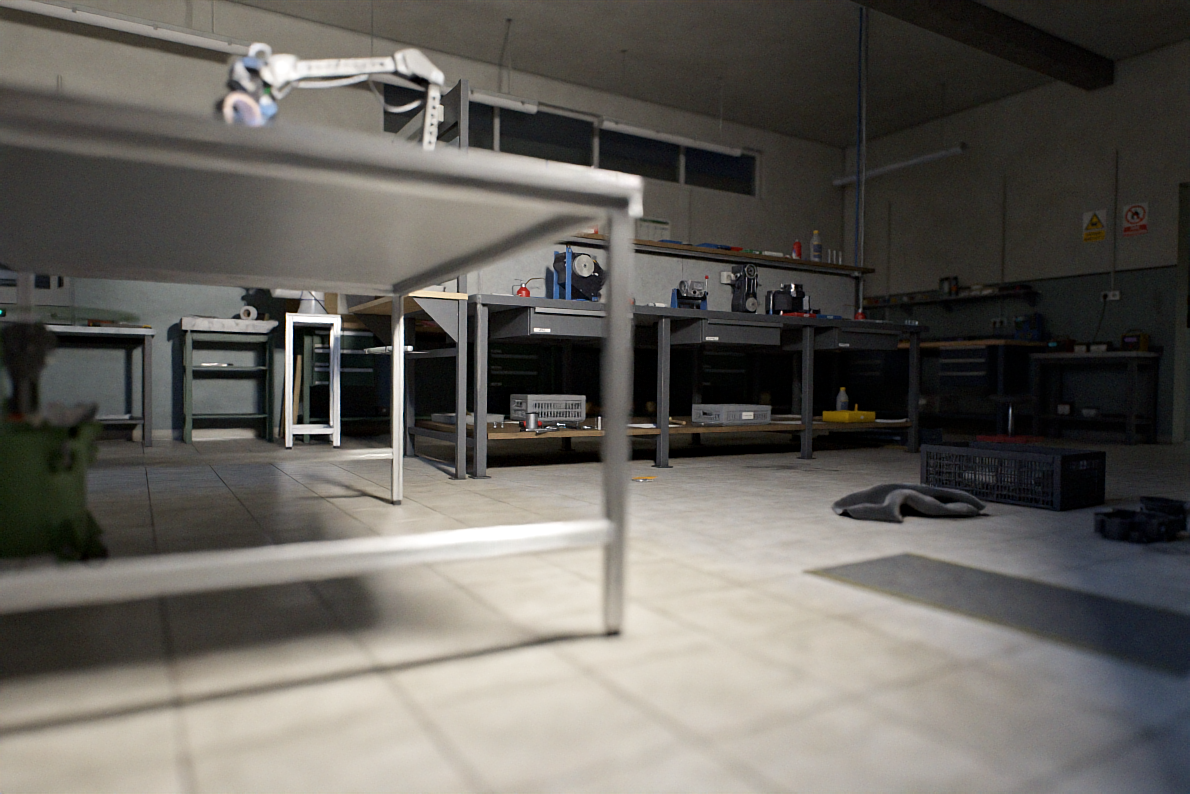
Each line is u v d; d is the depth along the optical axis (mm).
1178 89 6552
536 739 1061
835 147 9556
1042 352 7435
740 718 1135
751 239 8889
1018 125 7736
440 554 1309
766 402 8435
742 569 2036
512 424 4632
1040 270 7549
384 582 1864
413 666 1324
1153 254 6713
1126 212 6892
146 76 5784
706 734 1082
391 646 1421
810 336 4975
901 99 7977
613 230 1458
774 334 4780
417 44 6800
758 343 4714
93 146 1069
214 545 2247
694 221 8460
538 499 3180
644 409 7606
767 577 1956
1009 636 1520
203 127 1116
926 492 2897
